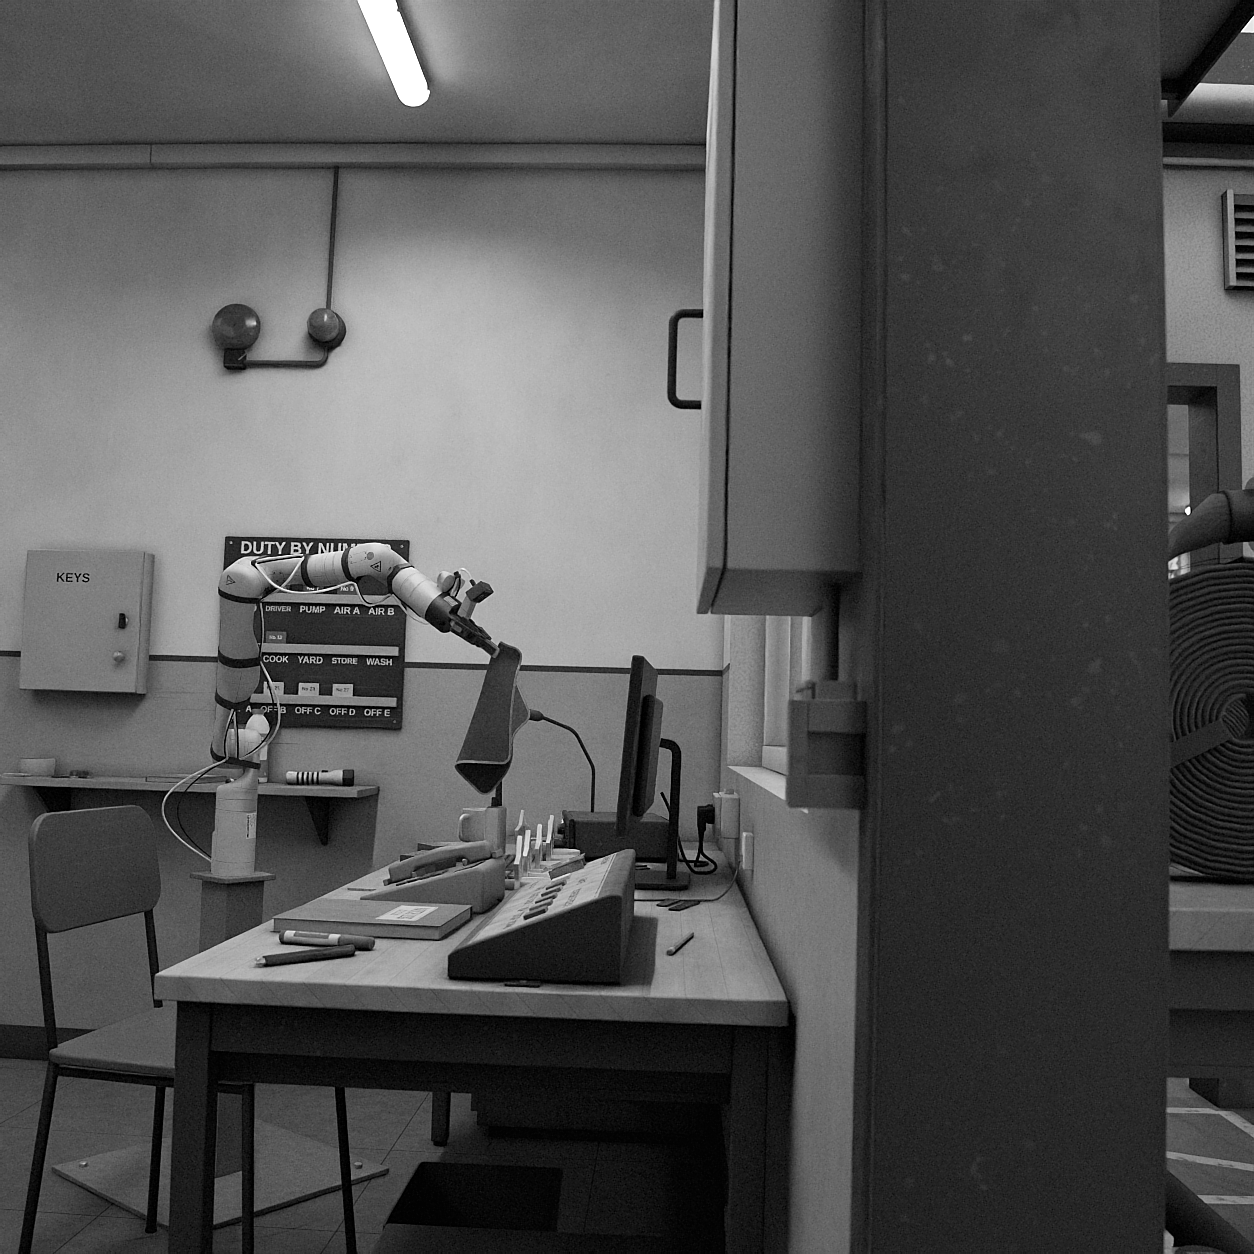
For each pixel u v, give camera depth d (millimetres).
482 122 3613
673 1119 3081
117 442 3762
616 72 3313
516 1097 3100
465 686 3661
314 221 3791
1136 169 905
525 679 3656
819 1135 1144
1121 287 898
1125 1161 851
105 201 3823
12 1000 3643
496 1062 1400
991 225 906
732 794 2654
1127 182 904
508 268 3755
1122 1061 857
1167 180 3696
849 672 1040
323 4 3020
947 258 905
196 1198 1397
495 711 2491
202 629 3707
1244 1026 1203
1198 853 1369
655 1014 1373
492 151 3737
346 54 3251
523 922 1449
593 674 3649
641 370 3714
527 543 3688
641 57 3233
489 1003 1381
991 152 910
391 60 3150
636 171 3762
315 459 3733
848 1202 956
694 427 3695
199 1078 1407
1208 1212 1772
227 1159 2736
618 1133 3093
